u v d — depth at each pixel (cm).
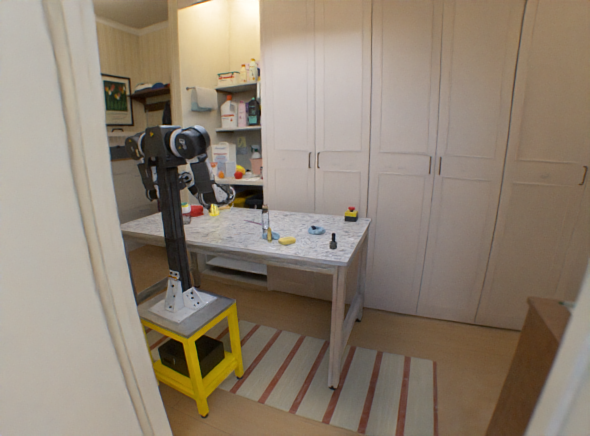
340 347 132.2
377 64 164.9
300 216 186.3
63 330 47.9
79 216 50.7
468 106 152.6
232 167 248.5
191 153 99.9
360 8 158.5
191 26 219.3
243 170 256.5
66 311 48.5
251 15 251.0
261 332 186.5
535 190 150.2
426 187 174.5
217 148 261.0
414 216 182.1
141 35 320.1
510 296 170.7
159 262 296.5
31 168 41.2
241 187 306.5
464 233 172.6
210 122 261.2
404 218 184.9
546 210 150.5
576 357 30.9
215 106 247.3
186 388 122.6
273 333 185.5
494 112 148.1
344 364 157.0
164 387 139.0
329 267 122.5
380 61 163.5
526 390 62.4
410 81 160.8
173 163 106.1
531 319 66.2
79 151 54.1
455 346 166.2
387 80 165.5
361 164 186.0
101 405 55.9
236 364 141.0
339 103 180.3
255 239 144.3
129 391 70.5
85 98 52.4
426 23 148.1
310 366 156.2
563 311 60.9
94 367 54.5
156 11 272.0
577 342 31.1
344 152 188.0
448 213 173.4
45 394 44.5
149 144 105.7
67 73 49.5
